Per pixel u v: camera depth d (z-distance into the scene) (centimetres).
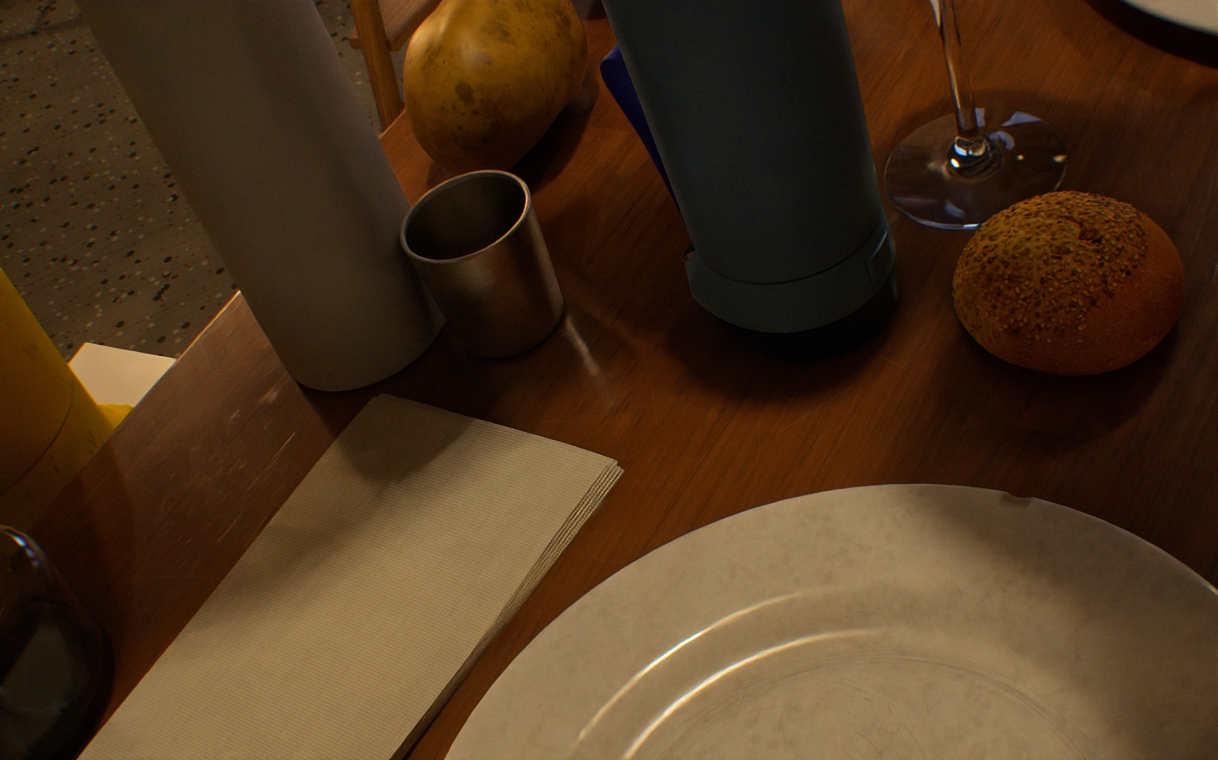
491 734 46.9
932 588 46.5
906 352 55.6
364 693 50.8
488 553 53.7
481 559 53.6
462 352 62.2
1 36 276.4
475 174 60.5
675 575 49.2
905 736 44.1
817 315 54.6
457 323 60.2
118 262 213.3
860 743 44.3
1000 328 52.2
